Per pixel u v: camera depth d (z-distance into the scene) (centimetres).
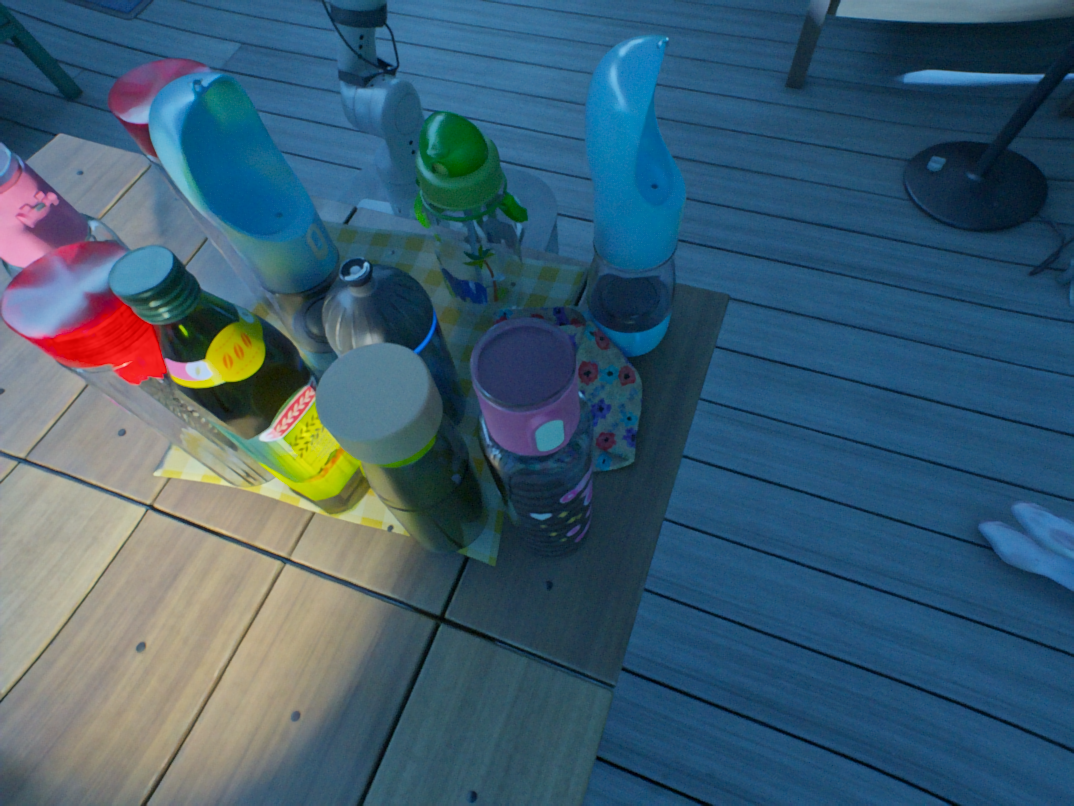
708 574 118.0
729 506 124.0
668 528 122.7
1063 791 100.1
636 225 41.6
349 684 43.8
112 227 67.7
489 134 182.9
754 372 138.3
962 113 172.3
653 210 40.4
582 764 40.5
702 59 192.4
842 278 148.8
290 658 44.9
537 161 176.0
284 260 43.6
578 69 194.4
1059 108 169.1
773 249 154.6
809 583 116.0
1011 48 182.2
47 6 226.1
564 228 163.2
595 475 49.9
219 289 62.4
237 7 224.4
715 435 131.6
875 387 135.5
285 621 46.2
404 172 102.7
